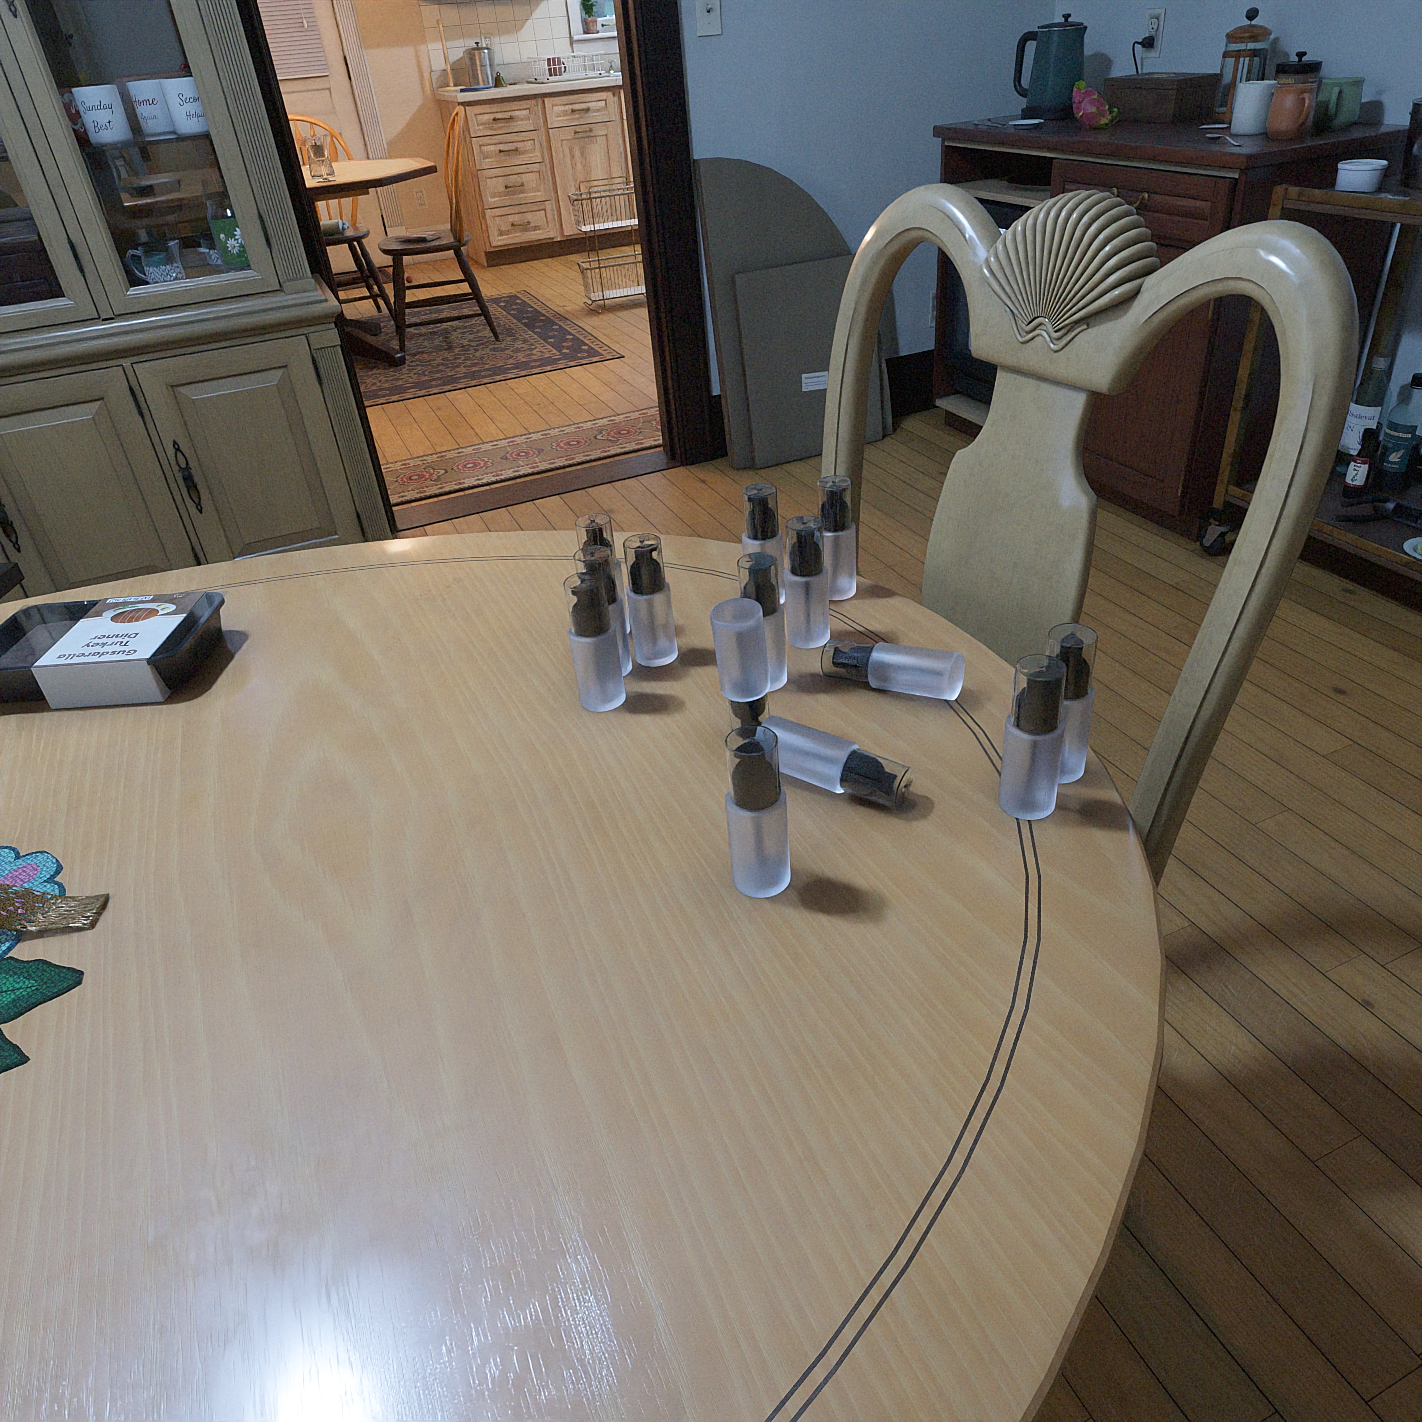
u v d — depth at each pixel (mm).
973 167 3073
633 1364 412
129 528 2375
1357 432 2441
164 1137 514
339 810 723
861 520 2897
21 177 2036
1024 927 588
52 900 657
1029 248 802
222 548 2478
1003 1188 461
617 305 5276
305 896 652
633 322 4959
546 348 4655
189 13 2021
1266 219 2239
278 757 782
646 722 786
